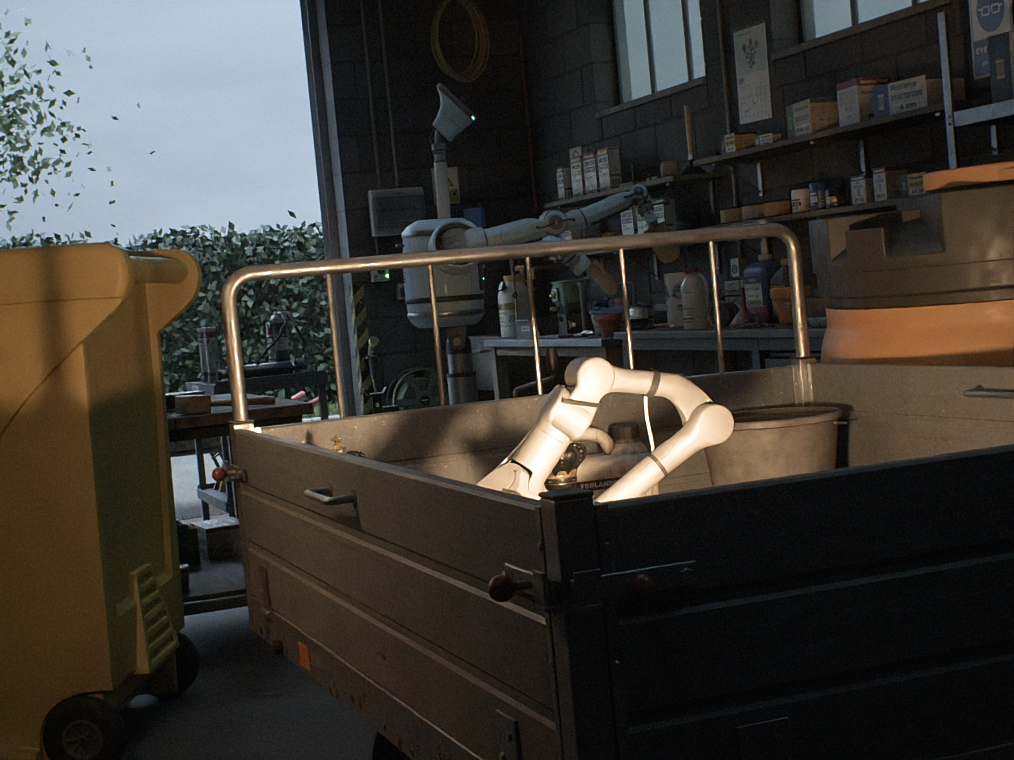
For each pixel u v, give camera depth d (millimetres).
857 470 1717
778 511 1683
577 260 6939
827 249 3615
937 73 5630
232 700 4661
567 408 2644
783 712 1689
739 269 7007
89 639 3993
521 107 9199
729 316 6092
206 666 5148
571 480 2851
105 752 3968
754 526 1674
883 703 1730
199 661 4776
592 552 1612
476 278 6616
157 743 4260
